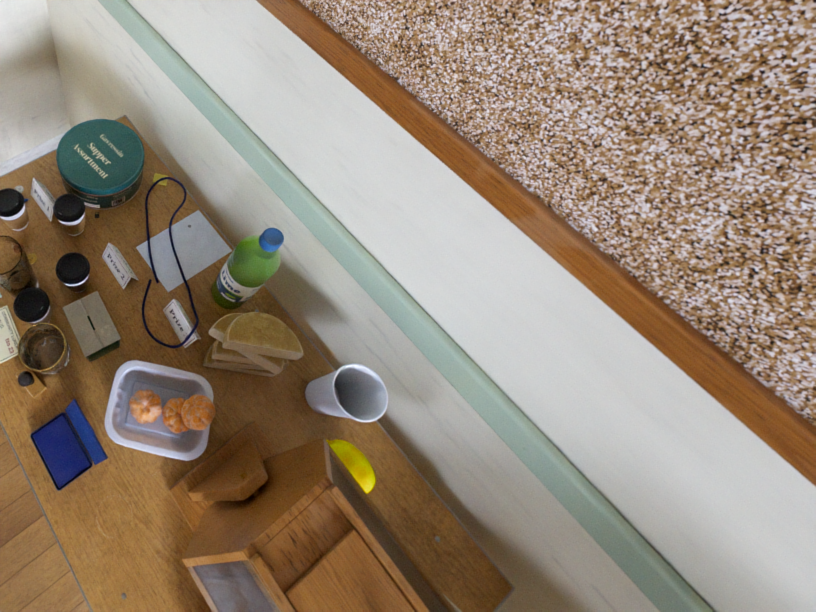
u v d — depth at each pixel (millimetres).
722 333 308
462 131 393
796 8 218
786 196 252
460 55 362
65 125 1713
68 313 743
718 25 241
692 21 248
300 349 687
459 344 546
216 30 639
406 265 554
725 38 241
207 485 652
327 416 766
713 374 317
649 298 330
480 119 374
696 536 412
